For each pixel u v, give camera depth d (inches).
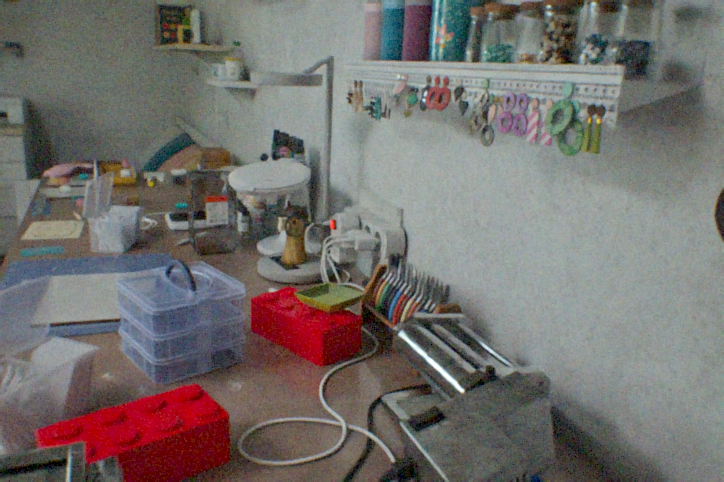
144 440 26.02
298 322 39.08
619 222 28.32
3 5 155.20
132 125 173.32
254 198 65.45
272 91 83.86
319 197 67.90
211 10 124.02
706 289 24.40
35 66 161.08
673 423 26.21
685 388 25.56
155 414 27.95
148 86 172.26
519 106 28.05
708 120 23.92
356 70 45.94
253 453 29.52
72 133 166.56
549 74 26.25
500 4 30.99
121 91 170.06
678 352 25.77
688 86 23.93
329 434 31.33
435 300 38.25
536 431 24.92
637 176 27.23
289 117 76.99
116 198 80.79
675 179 25.43
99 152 170.40
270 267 53.23
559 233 32.11
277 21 79.60
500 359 29.96
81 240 61.87
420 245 46.50
